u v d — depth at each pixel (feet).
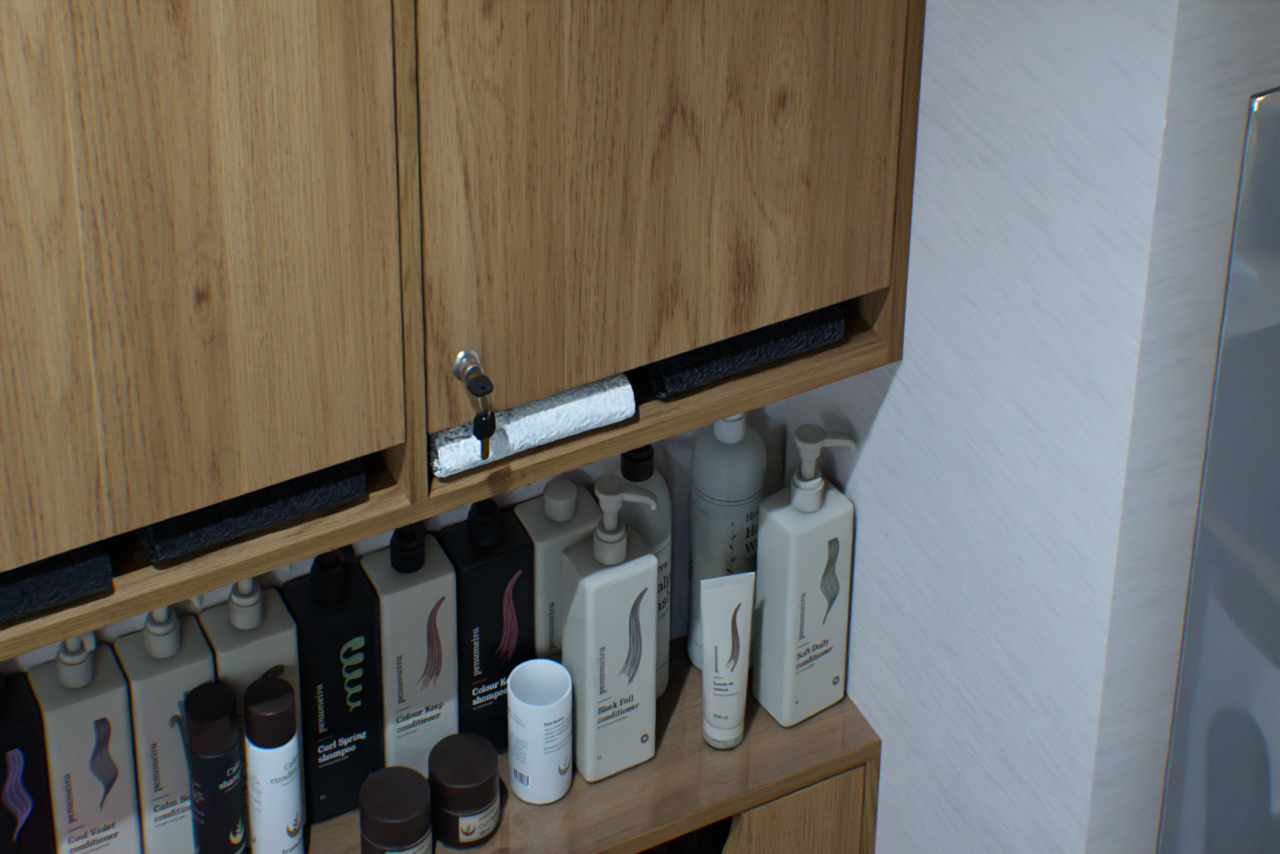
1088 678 8.678
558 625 9.820
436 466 8.691
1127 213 7.970
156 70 7.578
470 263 8.338
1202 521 8.514
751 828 9.927
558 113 8.258
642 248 8.621
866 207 8.980
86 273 7.742
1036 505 8.748
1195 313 8.106
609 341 8.715
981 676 9.293
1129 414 8.170
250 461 8.267
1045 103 8.240
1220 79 7.753
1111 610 8.489
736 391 9.083
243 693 9.287
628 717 9.794
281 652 9.291
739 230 8.772
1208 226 7.978
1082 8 7.969
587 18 8.164
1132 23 7.763
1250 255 8.115
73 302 7.761
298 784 9.283
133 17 7.480
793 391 9.169
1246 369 8.315
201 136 7.728
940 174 8.871
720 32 8.412
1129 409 8.164
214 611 9.329
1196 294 8.074
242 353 8.093
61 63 7.439
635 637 9.647
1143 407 8.172
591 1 8.145
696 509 9.998
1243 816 9.232
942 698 9.573
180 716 9.209
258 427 8.229
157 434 8.074
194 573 8.361
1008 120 8.442
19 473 7.913
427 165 8.118
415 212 8.168
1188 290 8.051
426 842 9.471
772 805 9.928
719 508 9.924
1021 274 8.552
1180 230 7.932
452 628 9.601
